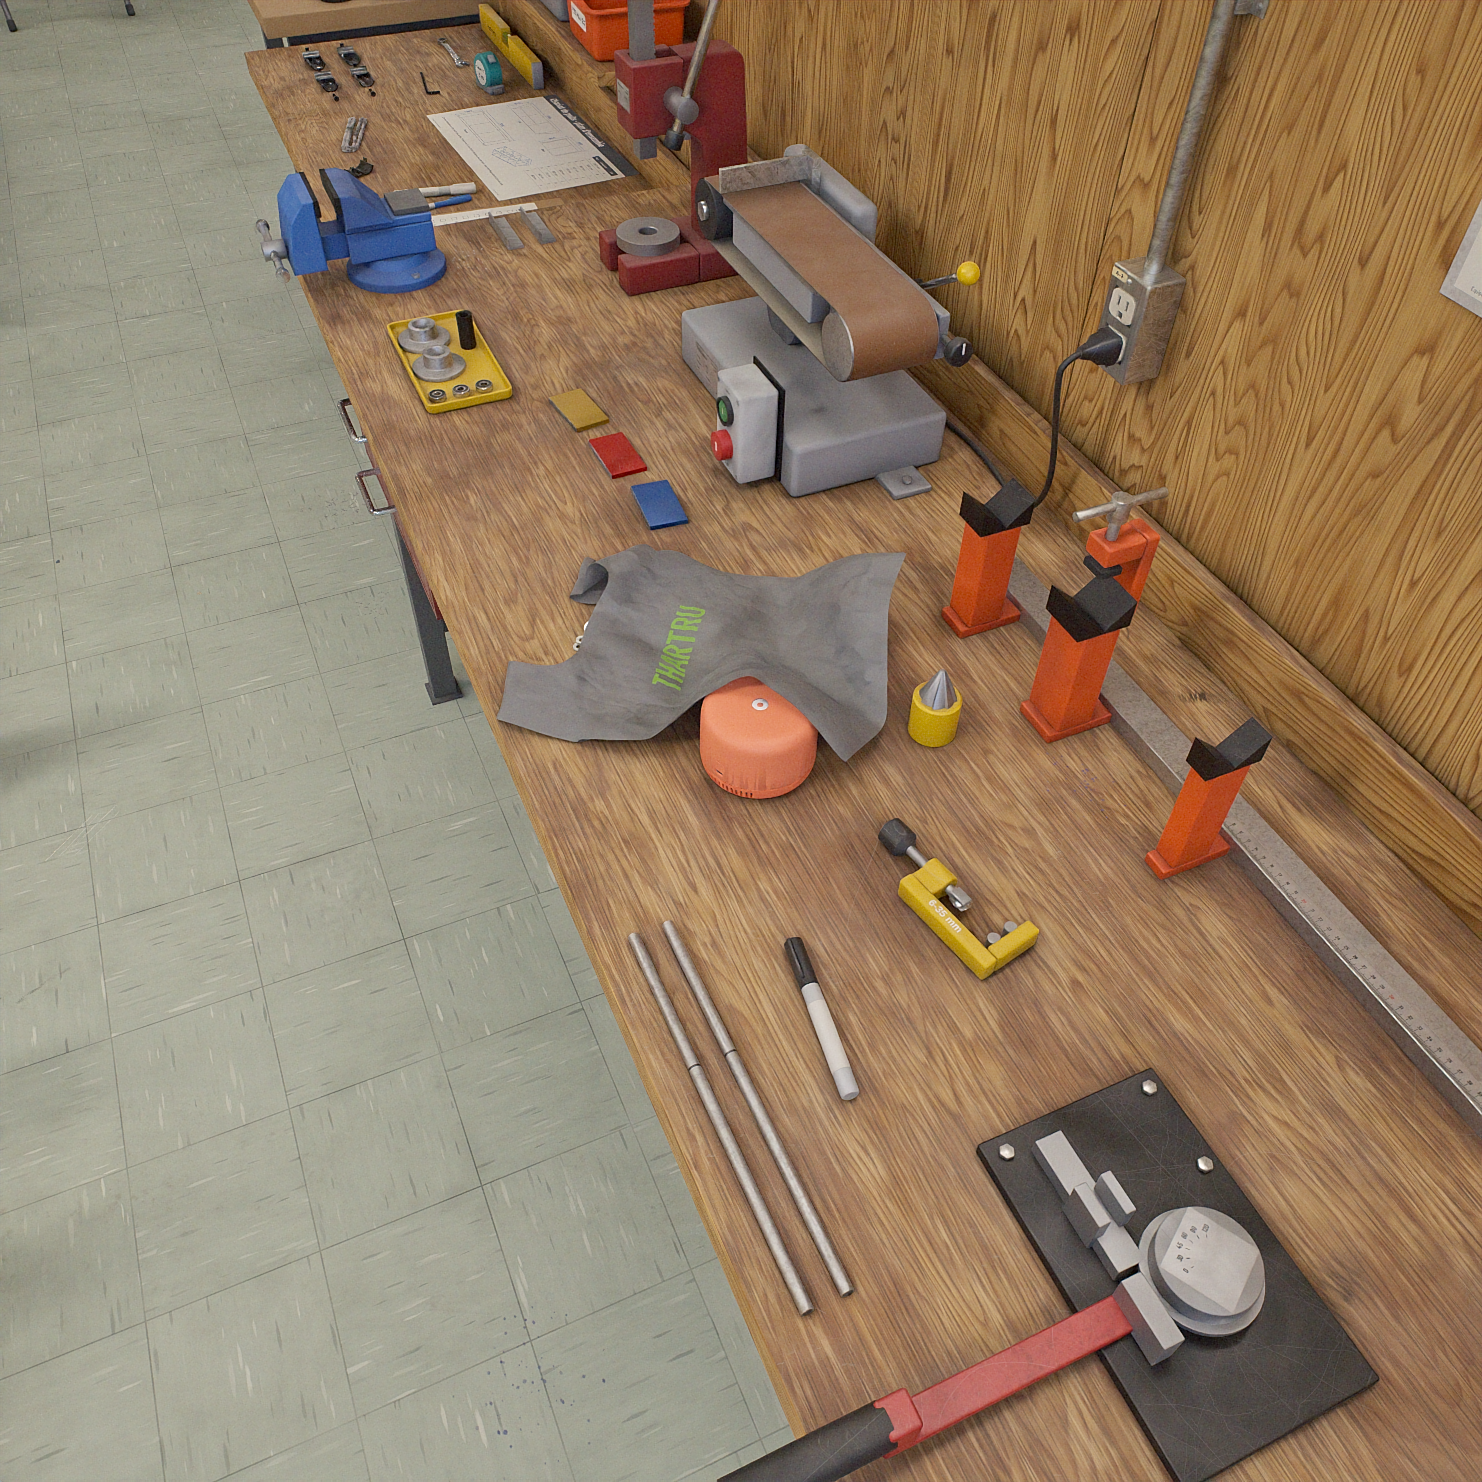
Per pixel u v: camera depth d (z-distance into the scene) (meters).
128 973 2.003
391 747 2.348
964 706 1.215
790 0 1.695
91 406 3.109
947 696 1.142
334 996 1.982
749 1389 1.603
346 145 2.386
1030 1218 0.860
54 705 2.404
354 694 2.442
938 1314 0.827
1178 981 1.007
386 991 1.990
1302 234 1.032
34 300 3.461
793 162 1.467
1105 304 1.216
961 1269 0.847
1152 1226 0.843
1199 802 1.006
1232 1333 0.799
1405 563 1.033
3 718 2.378
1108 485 1.334
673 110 1.589
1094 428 1.359
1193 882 1.075
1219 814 1.031
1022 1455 0.771
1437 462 0.977
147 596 2.626
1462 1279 0.850
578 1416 1.577
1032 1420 0.785
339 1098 1.864
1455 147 0.889
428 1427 1.565
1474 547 0.969
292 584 2.662
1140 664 1.261
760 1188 0.883
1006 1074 0.947
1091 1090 0.940
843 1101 0.929
